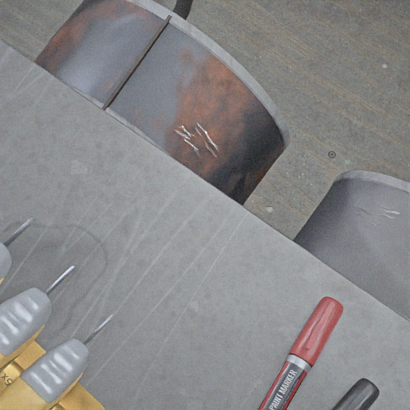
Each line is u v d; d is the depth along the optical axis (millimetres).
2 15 1807
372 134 1758
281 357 734
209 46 823
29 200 764
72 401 720
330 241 820
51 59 849
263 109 849
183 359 733
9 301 577
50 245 754
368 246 798
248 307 744
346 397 714
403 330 742
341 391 728
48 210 762
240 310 743
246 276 751
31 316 575
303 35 1808
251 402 725
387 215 804
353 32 1811
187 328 739
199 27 1808
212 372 730
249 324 741
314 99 1774
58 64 839
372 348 737
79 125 781
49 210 762
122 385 726
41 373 576
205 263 753
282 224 1709
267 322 741
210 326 740
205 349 735
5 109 784
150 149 777
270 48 1800
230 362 733
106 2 853
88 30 845
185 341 736
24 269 749
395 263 784
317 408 725
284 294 747
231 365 732
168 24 826
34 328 578
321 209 864
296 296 747
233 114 834
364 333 740
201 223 761
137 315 741
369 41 1807
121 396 724
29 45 1792
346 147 1750
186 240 757
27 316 574
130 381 727
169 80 816
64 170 771
